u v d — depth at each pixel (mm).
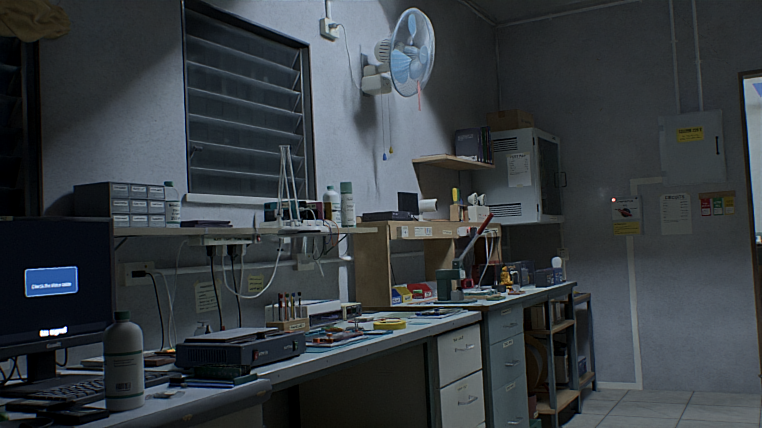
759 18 4730
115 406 1389
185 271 2447
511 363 3317
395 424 2728
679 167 4831
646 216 5023
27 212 2007
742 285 4744
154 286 2206
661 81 4996
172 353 2042
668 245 4955
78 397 1470
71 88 2121
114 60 2269
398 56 3487
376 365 2770
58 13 1989
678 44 4951
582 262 5216
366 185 3619
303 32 3216
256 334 1887
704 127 4766
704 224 4855
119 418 1331
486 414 3091
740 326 4744
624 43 5114
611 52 5153
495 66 5483
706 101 4864
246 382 1628
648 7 5045
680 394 4786
